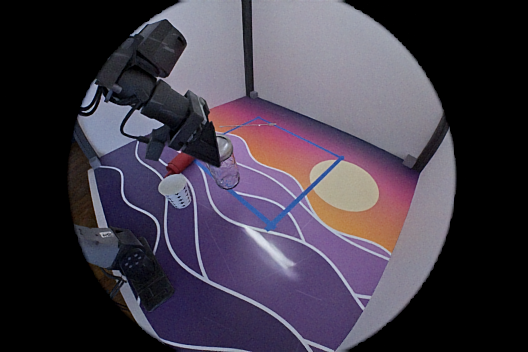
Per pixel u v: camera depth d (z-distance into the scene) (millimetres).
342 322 307
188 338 285
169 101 231
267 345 283
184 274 377
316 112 871
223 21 757
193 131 252
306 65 768
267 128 832
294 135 788
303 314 323
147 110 222
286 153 694
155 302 322
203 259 404
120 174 610
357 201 525
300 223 474
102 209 499
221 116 923
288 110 975
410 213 460
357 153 696
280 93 970
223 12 727
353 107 721
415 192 533
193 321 310
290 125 853
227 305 335
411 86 516
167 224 468
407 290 220
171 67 225
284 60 833
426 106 510
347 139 769
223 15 737
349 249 419
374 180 588
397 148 670
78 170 1829
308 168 631
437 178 391
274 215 492
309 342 284
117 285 276
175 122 252
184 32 671
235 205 516
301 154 689
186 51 728
